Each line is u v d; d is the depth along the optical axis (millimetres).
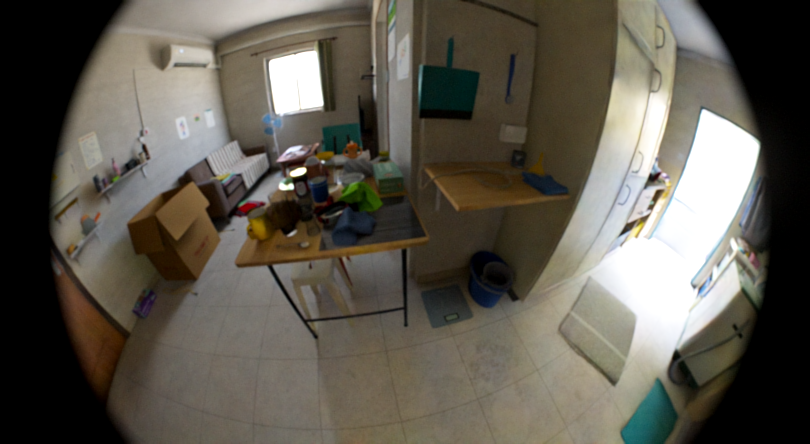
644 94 442
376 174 904
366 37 2443
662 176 1276
